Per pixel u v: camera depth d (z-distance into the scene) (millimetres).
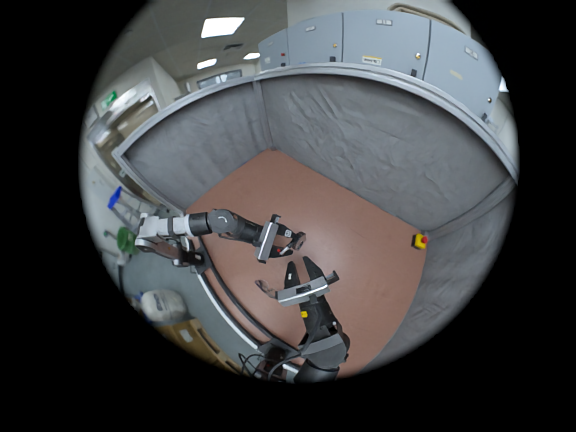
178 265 130
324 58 409
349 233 412
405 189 325
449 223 149
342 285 242
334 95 350
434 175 206
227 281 238
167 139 292
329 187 615
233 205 539
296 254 365
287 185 640
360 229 417
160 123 235
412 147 246
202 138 466
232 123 586
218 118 497
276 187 632
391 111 245
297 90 442
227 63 2651
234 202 554
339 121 402
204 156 514
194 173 487
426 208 261
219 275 246
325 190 602
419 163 242
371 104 280
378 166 383
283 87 475
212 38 760
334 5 266
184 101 284
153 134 219
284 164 771
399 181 337
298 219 488
